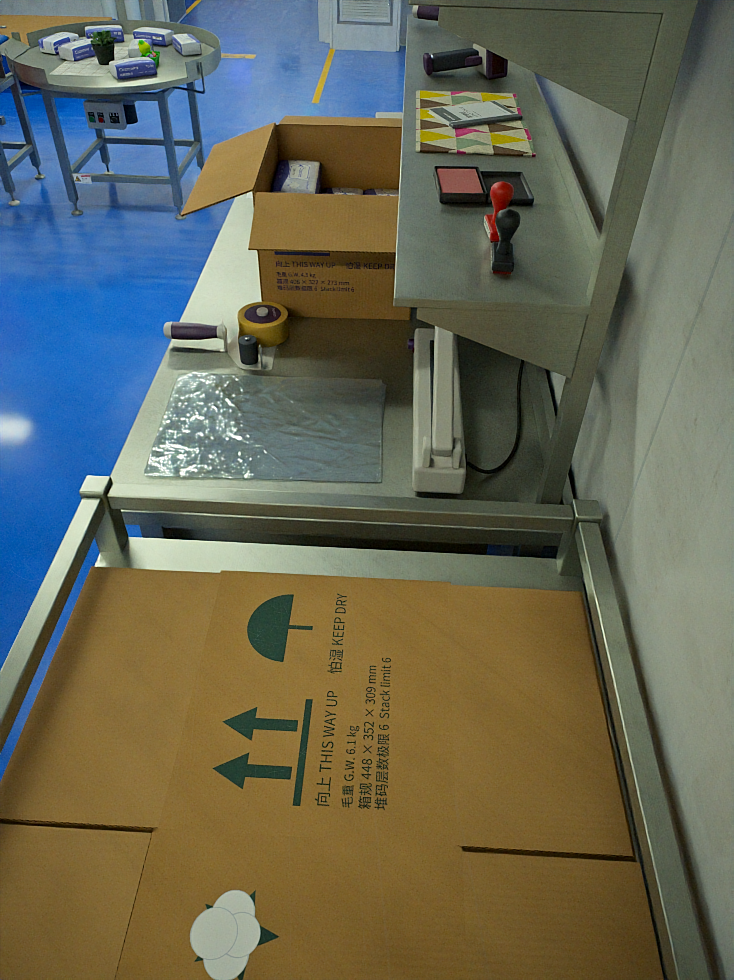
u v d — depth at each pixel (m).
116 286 3.429
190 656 0.896
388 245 1.370
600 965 0.667
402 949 0.673
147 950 0.668
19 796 0.767
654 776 0.732
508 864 0.728
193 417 1.362
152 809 0.760
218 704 0.850
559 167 1.234
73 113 5.202
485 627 0.936
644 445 0.872
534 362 0.972
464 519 1.002
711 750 0.662
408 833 0.748
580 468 1.154
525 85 1.589
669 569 0.779
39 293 3.368
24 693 0.808
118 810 0.759
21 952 0.665
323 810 0.763
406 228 1.059
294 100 5.517
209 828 0.748
